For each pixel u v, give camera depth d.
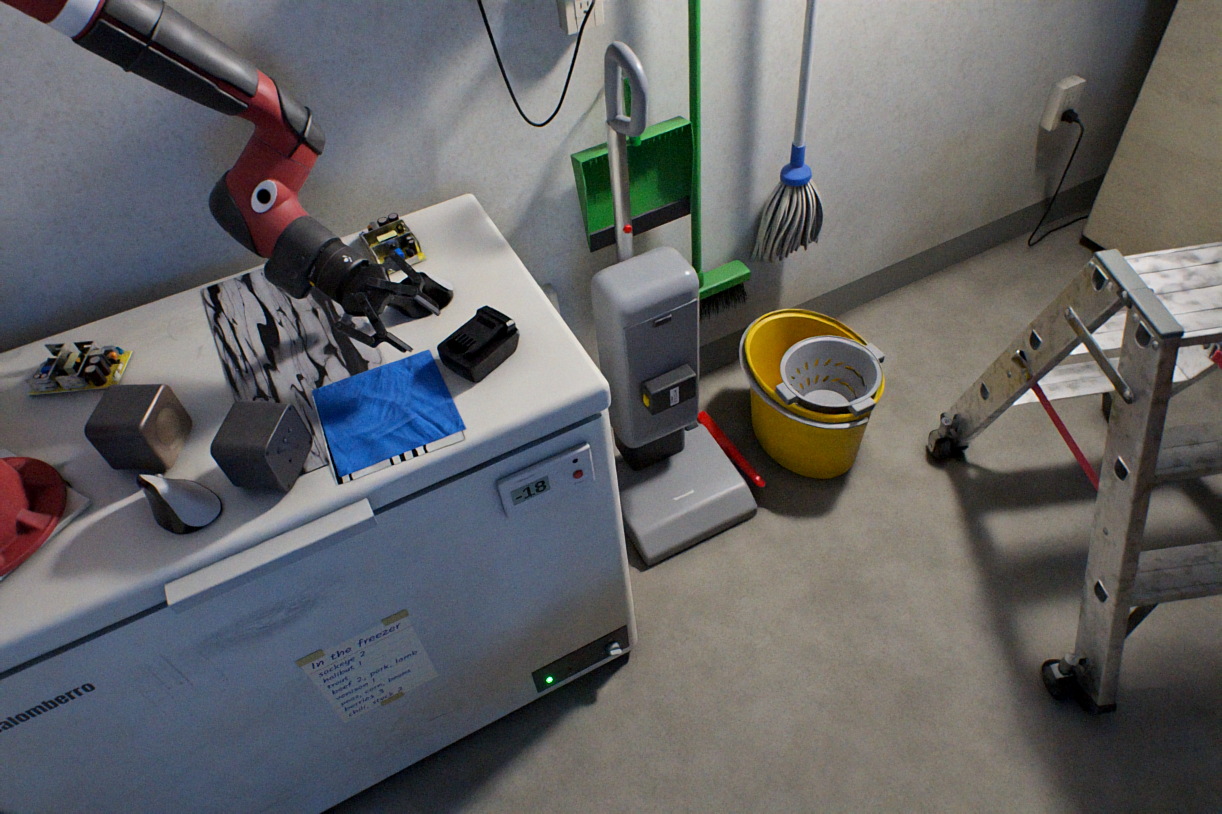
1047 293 2.496
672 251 1.735
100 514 1.175
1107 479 1.522
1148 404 1.383
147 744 1.320
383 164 1.576
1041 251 2.612
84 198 1.394
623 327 1.688
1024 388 1.777
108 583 1.102
